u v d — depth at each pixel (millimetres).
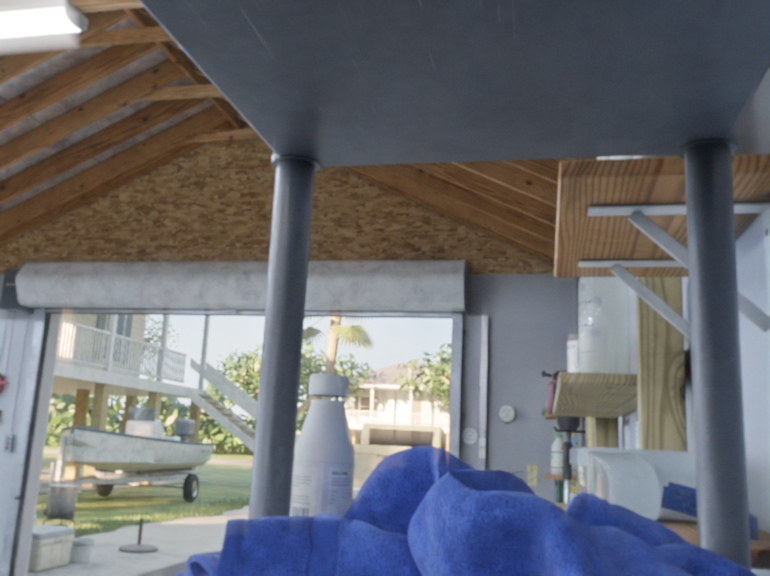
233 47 527
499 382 5748
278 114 632
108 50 5449
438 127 641
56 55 5332
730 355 602
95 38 5037
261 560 400
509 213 5375
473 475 382
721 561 368
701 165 639
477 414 5733
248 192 6565
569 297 5768
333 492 569
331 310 6083
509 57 522
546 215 4899
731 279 615
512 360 5761
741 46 493
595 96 572
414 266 5735
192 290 6090
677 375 1205
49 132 5909
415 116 622
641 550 355
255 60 544
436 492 367
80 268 6372
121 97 5829
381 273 5742
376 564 403
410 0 461
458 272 5616
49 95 5480
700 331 615
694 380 616
